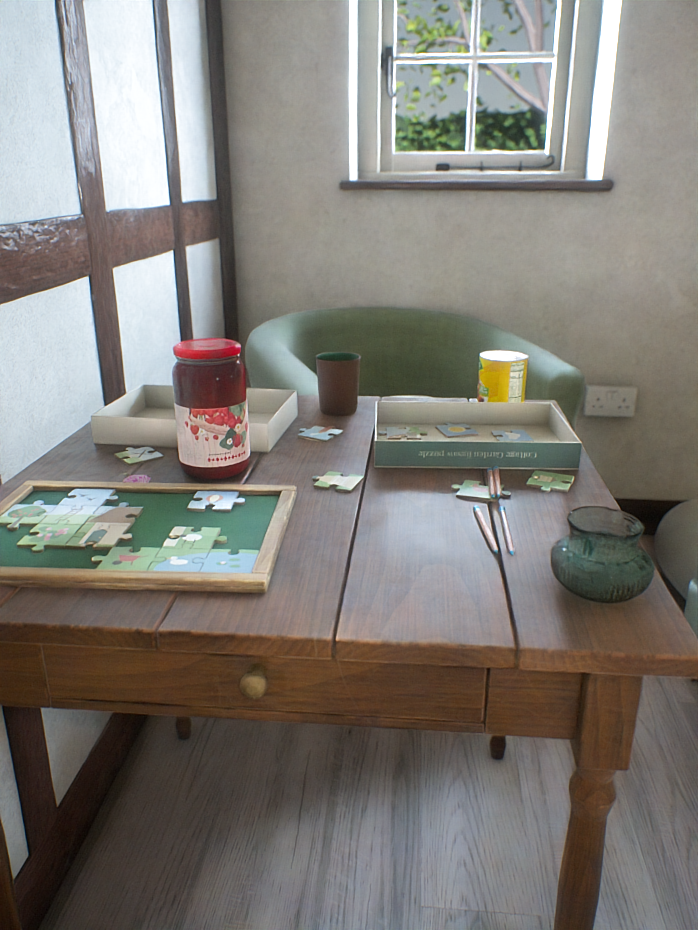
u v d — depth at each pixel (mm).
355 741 1574
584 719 688
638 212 2148
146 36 1531
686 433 2359
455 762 1517
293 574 743
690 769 1498
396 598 700
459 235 2214
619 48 2011
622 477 2428
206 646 652
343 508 892
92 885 1254
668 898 1229
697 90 2029
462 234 2212
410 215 2207
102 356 1353
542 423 1184
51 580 717
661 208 2139
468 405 1179
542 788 1452
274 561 759
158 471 1007
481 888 1247
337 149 2162
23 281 1077
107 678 734
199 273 1946
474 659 632
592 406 2331
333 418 1230
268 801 1423
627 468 2416
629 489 2440
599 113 2179
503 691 702
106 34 1340
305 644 642
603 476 2432
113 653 723
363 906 1216
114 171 1393
